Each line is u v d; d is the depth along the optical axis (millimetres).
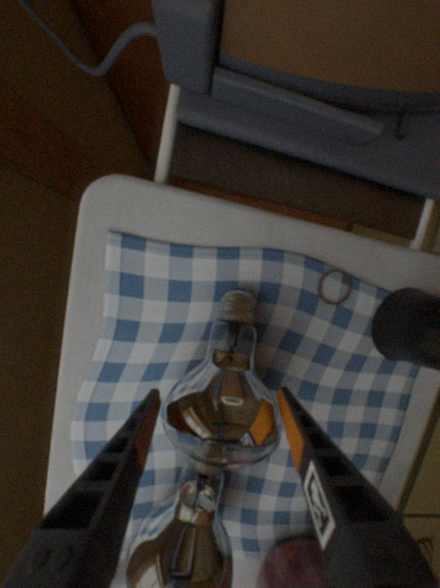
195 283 166
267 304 175
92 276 157
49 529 64
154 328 168
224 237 165
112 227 154
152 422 112
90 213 151
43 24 175
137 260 159
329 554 70
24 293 323
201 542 140
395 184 188
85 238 153
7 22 222
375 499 69
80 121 373
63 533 60
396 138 177
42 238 339
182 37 116
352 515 79
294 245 172
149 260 160
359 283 182
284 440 195
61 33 293
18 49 240
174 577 125
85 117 384
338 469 85
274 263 170
